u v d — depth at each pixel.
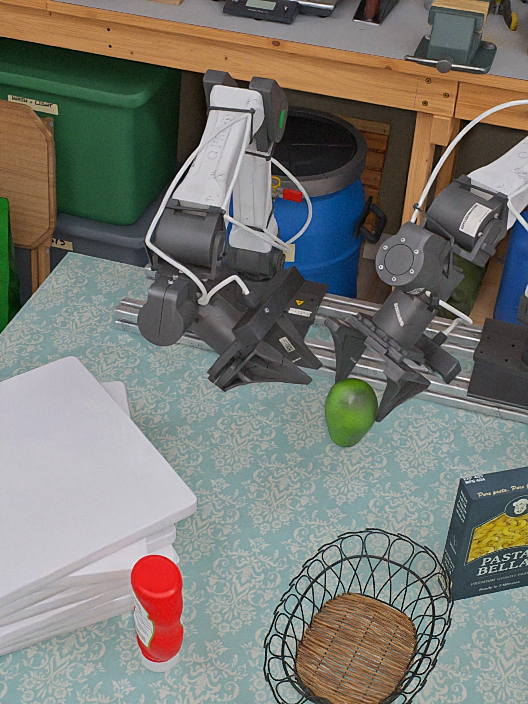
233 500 1.427
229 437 1.521
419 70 2.029
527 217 2.409
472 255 1.154
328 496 1.439
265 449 1.505
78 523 1.204
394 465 1.490
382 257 1.129
